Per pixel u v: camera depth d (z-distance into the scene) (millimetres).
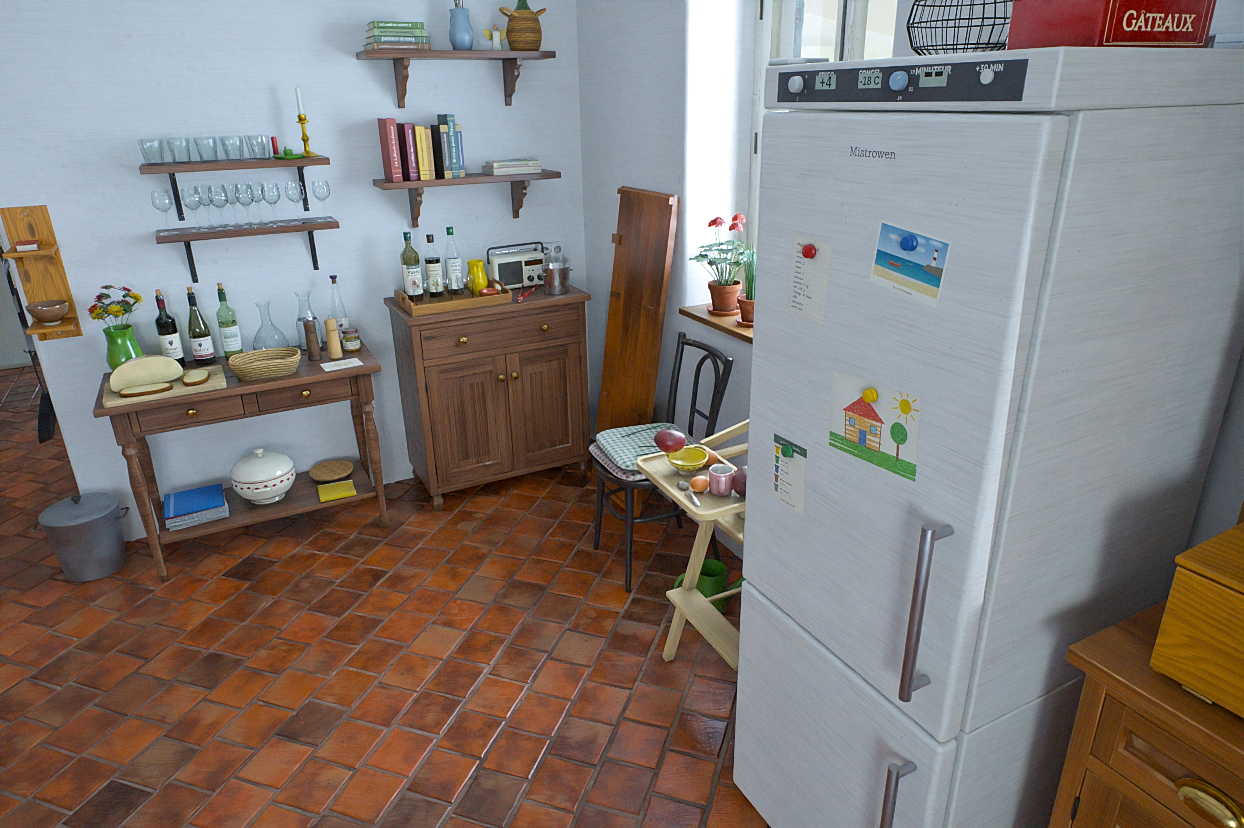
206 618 2891
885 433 1354
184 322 3245
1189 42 1204
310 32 3123
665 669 2588
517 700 2467
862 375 1379
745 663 1927
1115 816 1302
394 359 3703
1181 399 1376
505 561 3210
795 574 1670
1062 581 1387
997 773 1508
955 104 1116
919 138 1177
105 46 2843
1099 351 1213
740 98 3035
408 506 3658
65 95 2835
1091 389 1236
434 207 3564
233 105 3082
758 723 1925
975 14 1822
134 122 2954
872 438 1385
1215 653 1133
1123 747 1273
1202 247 1253
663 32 2981
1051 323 1134
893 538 1386
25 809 2118
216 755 2280
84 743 2332
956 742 1403
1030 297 1093
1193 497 1518
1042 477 1252
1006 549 1270
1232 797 1135
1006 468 1199
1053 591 1384
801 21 3089
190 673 2611
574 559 3213
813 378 1498
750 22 2952
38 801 2147
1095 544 1399
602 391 3667
